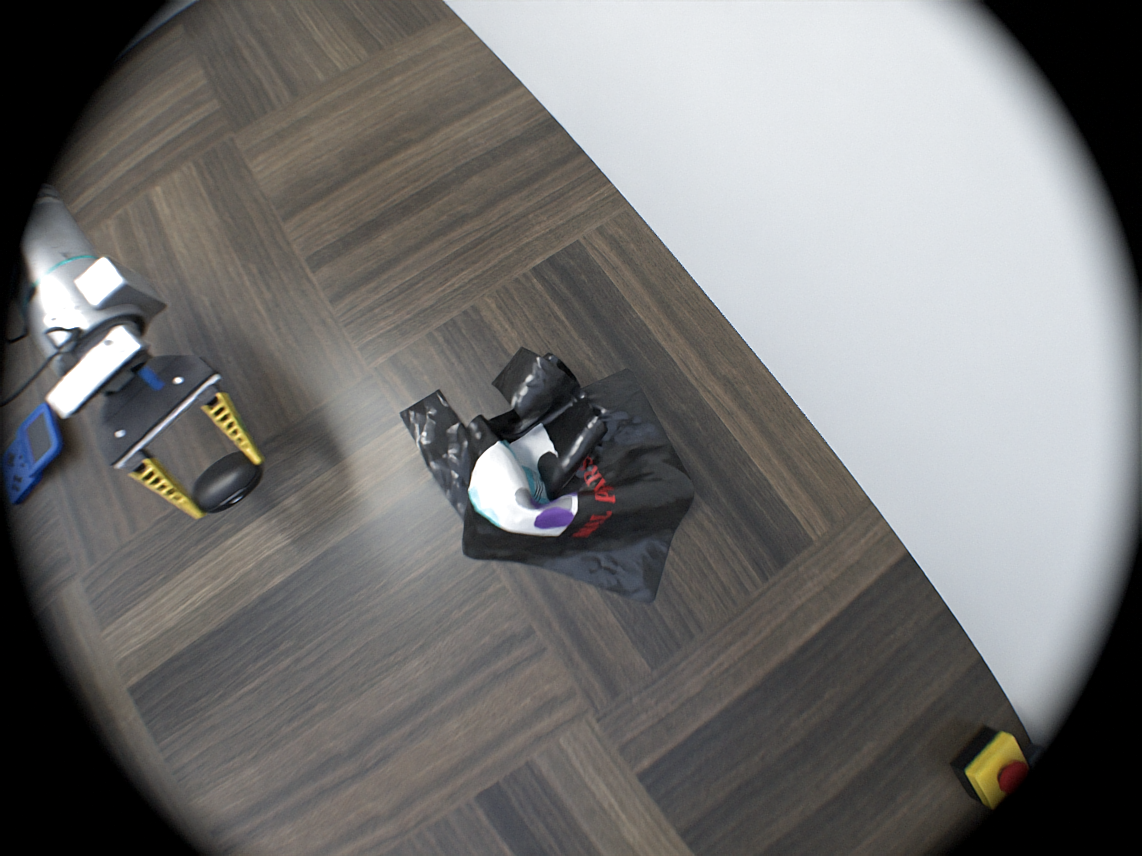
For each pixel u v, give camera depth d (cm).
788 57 33.7
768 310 55.4
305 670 54.2
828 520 58.5
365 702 53.5
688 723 53.2
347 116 72.2
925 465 46.7
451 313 64.4
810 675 54.3
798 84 34.5
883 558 57.4
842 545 57.8
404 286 65.3
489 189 68.8
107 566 56.4
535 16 58.5
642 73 48.9
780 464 60.0
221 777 50.9
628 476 57.1
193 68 75.8
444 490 58.5
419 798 51.1
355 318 64.2
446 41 75.8
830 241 41.4
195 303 64.8
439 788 51.4
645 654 55.0
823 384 54.4
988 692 53.4
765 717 53.3
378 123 71.8
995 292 30.5
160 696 52.9
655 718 53.3
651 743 52.7
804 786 51.4
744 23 34.8
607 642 55.3
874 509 58.8
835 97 32.5
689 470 59.8
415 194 68.7
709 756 52.3
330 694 53.6
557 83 64.8
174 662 53.9
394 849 49.6
